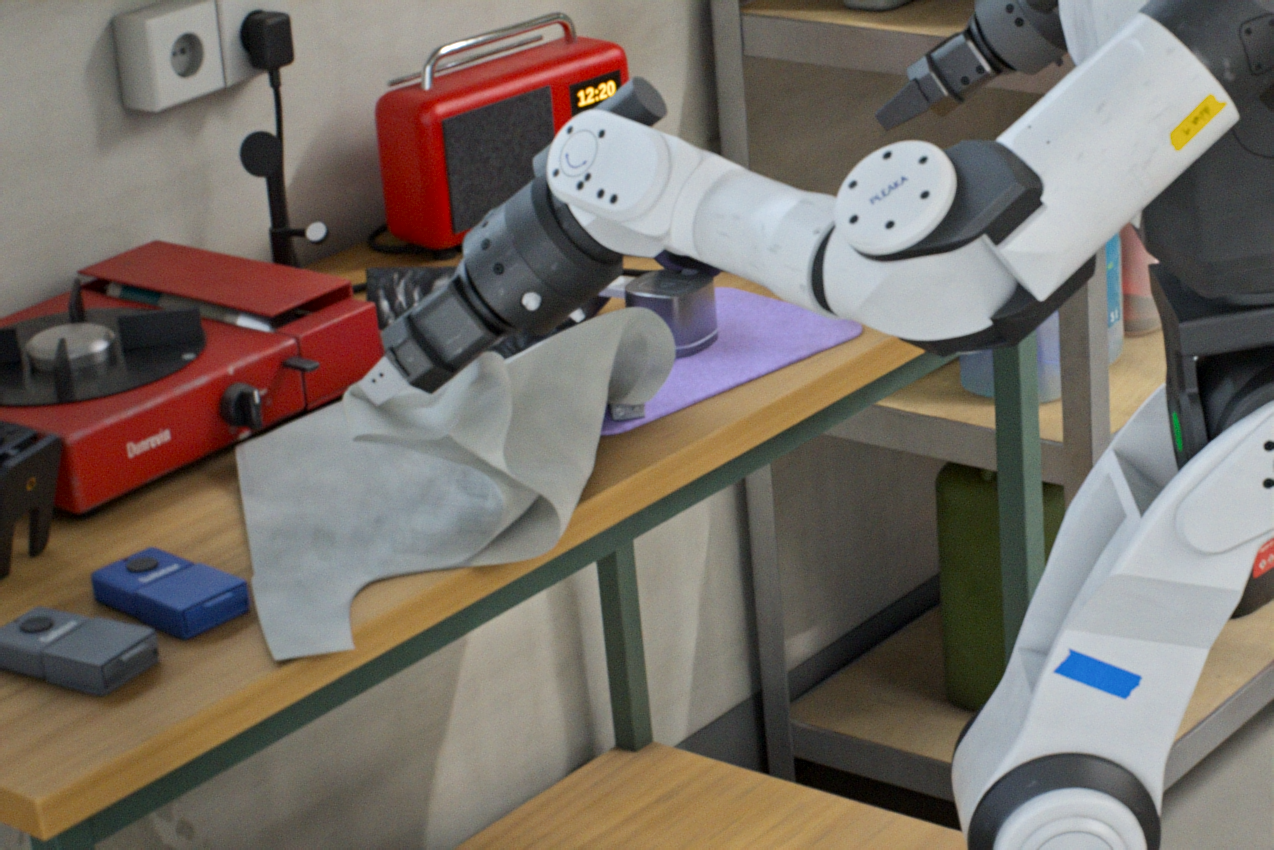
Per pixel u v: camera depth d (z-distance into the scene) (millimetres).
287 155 2636
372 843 2880
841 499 3481
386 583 2003
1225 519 2065
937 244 1729
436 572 2018
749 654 3375
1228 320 2040
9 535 2014
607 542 2201
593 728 3153
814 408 2346
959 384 3198
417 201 2628
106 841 2572
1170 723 2160
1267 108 1930
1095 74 1761
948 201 1740
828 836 2925
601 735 3166
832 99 3334
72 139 2418
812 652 3482
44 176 2399
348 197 2712
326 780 2810
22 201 2383
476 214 2652
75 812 1748
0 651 1880
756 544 3302
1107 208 1753
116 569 1981
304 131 2649
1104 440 3016
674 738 3279
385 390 2040
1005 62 2607
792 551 3414
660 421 2266
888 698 3416
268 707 1880
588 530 2131
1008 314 1786
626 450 2214
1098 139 1742
